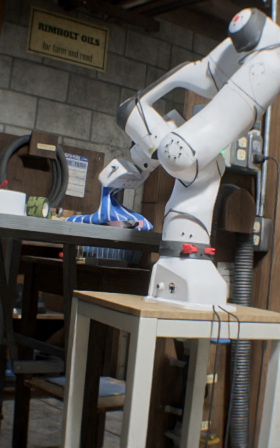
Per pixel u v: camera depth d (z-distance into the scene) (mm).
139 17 3878
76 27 4058
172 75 1676
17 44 3801
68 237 1626
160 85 1692
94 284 2228
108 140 4255
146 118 1716
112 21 4053
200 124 1458
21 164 3833
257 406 1899
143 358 1273
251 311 1468
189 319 1318
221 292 1427
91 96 4157
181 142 1420
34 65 3883
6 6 3740
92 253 2643
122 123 1738
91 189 4158
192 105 1940
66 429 1573
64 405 1599
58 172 3885
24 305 2576
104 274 2215
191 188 1546
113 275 2252
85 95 4128
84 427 2197
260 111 1469
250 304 2000
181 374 1946
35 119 3910
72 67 4057
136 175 1871
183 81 1661
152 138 1711
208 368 2019
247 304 1991
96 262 2267
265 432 1426
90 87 4150
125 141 4344
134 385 1265
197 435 1734
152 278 1505
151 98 1713
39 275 2523
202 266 1451
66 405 1586
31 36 3855
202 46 4771
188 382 1753
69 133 4062
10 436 2786
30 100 3876
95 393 2205
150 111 1729
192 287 1402
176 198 1529
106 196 1852
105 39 4205
